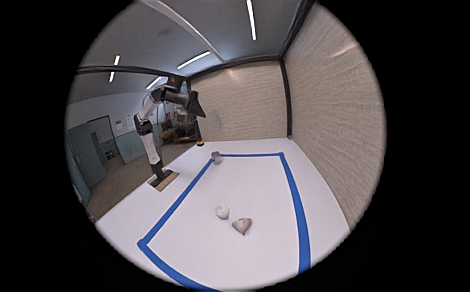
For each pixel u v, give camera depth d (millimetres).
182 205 326
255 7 512
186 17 632
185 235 181
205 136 1181
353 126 116
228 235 187
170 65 2045
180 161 768
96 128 2087
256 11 601
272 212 240
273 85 759
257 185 400
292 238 112
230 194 379
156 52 1237
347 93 119
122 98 2123
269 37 1320
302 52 297
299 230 127
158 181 473
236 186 424
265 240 143
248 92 860
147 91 3236
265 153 677
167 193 397
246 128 985
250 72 785
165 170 620
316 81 289
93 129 1869
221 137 1113
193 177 538
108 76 858
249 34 1289
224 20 859
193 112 384
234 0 404
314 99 353
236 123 1003
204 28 1009
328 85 212
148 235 134
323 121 303
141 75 1818
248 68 776
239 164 611
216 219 257
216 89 947
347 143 147
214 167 624
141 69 418
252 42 1605
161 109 4155
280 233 149
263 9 526
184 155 884
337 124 203
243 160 650
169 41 1084
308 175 339
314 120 389
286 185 343
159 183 463
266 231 174
